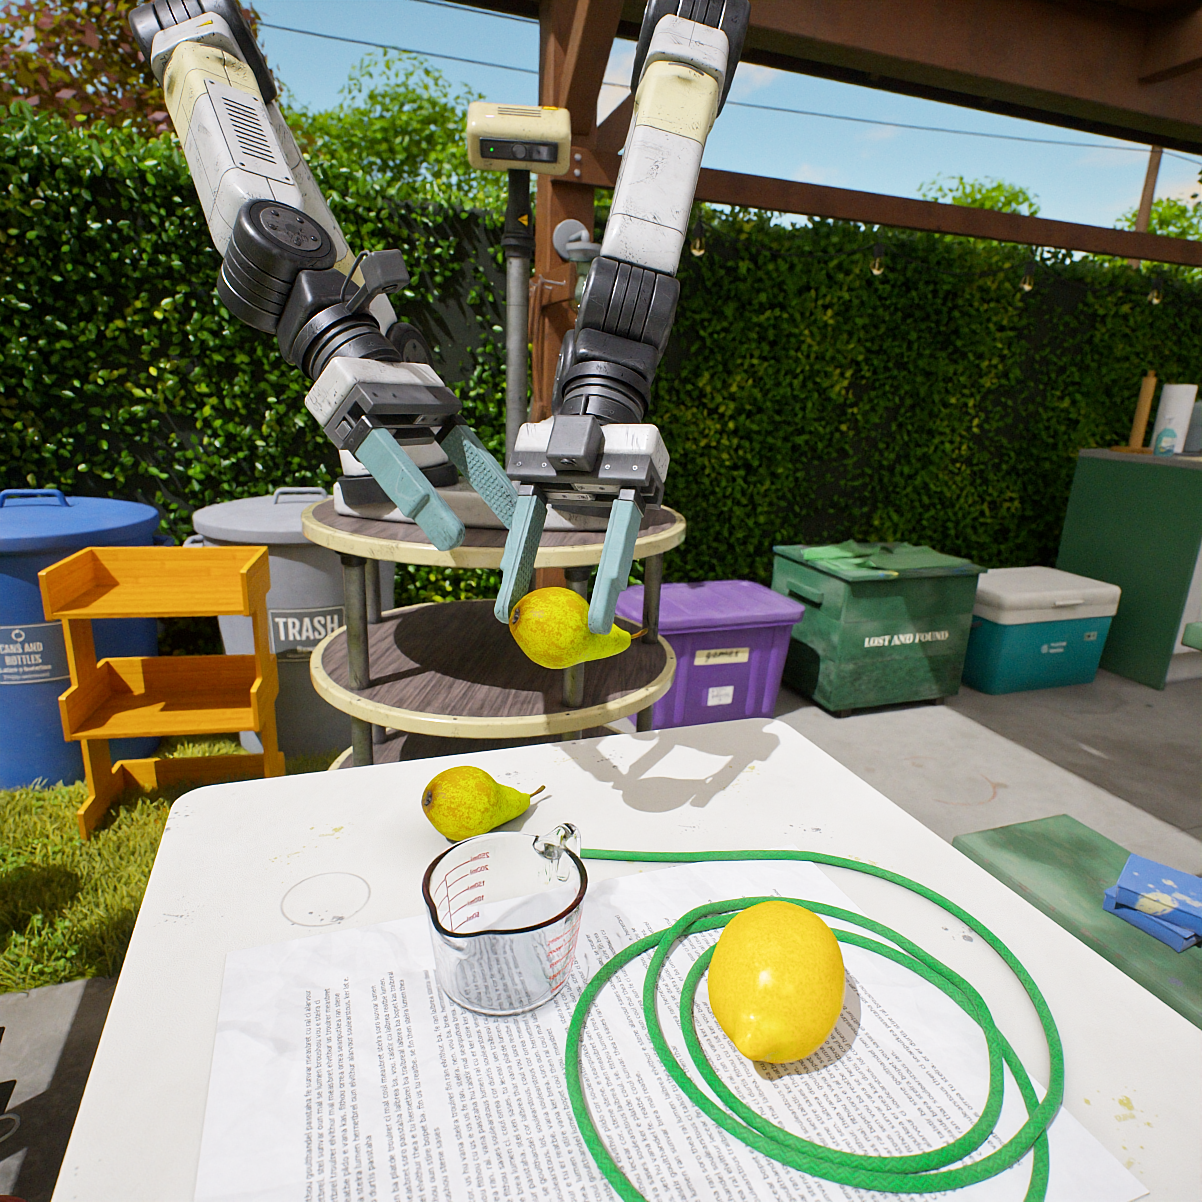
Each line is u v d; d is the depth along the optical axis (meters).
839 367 3.224
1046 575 3.182
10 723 1.953
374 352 0.569
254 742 2.253
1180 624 2.998
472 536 0.996
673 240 0.624
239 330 2.447
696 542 3.217
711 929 0.530
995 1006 0.474
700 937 0.522
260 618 1.826
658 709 2.458
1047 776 2.333
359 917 0.528
